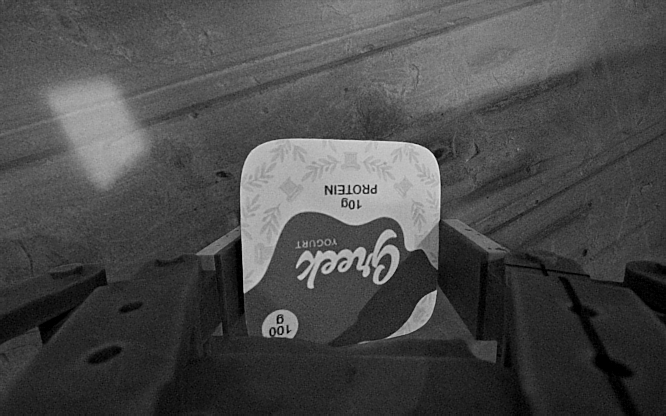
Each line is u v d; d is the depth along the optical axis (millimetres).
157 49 107
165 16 106
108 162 106
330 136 133
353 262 86
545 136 178
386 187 87
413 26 139
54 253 104
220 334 73
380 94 138
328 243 83
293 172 78
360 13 130
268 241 78
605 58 187
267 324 80
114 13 101
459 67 151
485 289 66
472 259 69
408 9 137
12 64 94
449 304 170
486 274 65
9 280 101
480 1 150
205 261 70
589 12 177
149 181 111
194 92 112
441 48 146
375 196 86
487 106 161
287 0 119
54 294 50
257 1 116
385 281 90
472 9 149
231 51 115
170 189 114
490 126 163
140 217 112
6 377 104
